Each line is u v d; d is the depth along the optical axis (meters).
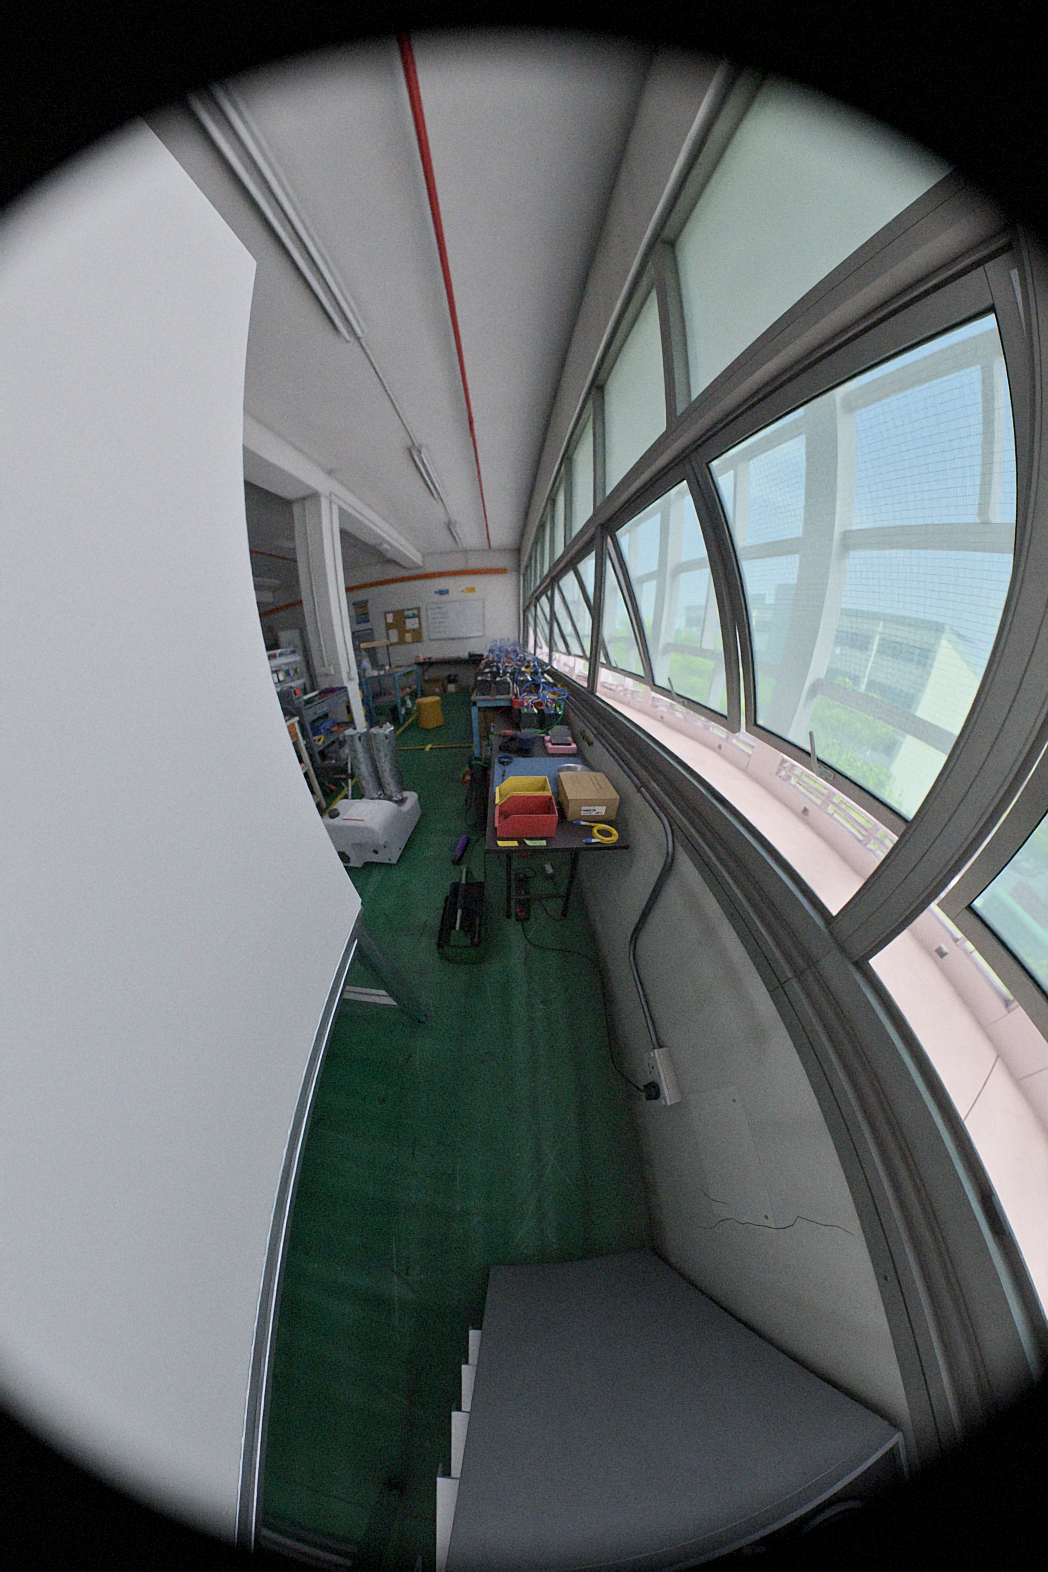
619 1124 0.582
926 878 0.117
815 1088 0.152
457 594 5.183
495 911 1.374
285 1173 0.144
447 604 5.292
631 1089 0.650
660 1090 0.452
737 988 0.359
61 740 0.058
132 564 0.073
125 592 0.077
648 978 0.689
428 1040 0.853
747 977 0.342
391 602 5.183
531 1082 0.732
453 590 5.128
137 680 0.111
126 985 0.089
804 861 0.918
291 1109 0.206
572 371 0.516
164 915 0.139
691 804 0.590
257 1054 0.196
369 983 1.027
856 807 0.834
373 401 0.742
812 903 0.286
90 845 0.082
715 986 0.417
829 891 0.758
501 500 2.554
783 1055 0.225
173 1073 0.096
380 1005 0.798
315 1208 0.295
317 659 2.433
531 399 0.875
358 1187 0.390
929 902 0.114
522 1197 0.413
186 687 0.162
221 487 0.113
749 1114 0.233
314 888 0.381
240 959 0.217
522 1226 0.336
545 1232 0.316
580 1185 0.432
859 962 0.190
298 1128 0.211
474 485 2.151
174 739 0.157
